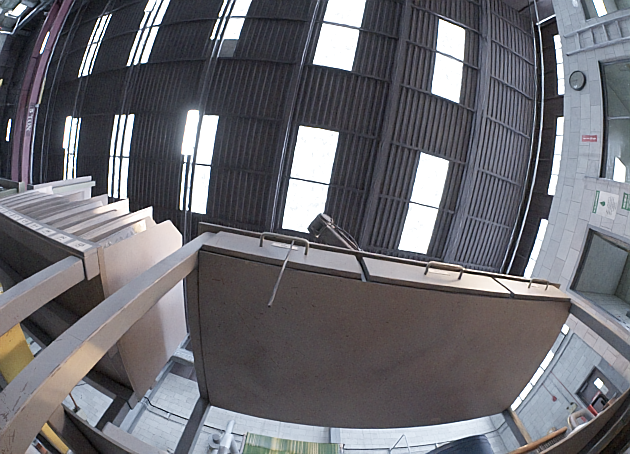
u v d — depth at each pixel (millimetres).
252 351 712
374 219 7382
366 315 679
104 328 266
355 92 6385
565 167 2414
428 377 758
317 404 782
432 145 6812
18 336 200
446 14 5538
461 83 6236
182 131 6589
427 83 6293
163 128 6526
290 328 688
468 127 6638
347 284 653
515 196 7177
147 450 213
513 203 7254
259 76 6218
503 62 5942
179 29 5594
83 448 146
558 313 717
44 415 99
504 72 6015
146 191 7006
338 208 7273
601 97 1513
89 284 466
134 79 5778
